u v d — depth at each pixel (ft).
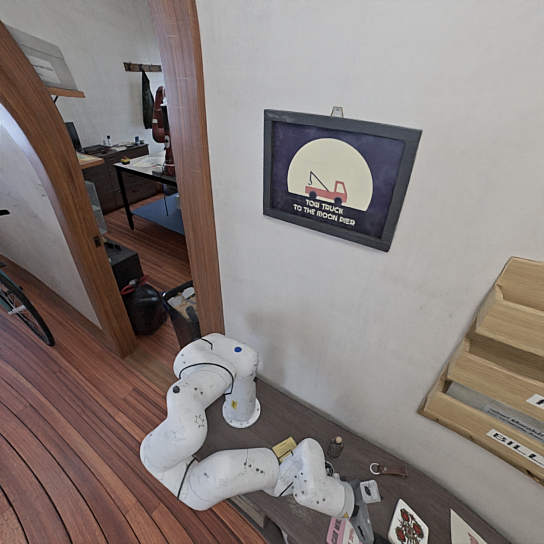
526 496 2.342
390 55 1.436
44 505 4.774
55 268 6.737
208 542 4.306
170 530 4.403
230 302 3.293
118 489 4.778
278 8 1.617
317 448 2.369
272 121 1.920
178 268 9.994
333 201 1.987
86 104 12.179
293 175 2.058
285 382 3.460
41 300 8.489
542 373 1.761
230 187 2.468
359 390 2.804
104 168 12.324
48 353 6.943
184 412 1.747
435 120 1.460
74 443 5.327
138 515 4.538
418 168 1.620
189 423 1.712
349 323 2.466
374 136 1.642
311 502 2.049
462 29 1.306
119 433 5.482
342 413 3.137
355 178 1.827
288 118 1.838
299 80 1.737
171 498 4.674
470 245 1.656
